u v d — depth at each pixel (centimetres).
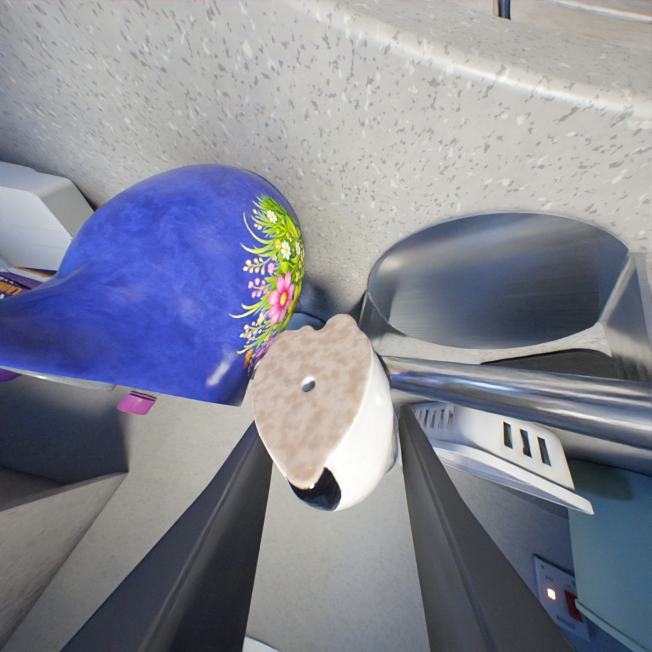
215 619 5.4
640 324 10.1
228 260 9.4
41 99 15.4
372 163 10.9
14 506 35.4
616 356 12.3
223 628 5.7
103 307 7.3
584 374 18.1
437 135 9.3
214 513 5.2
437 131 9.3
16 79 14.9
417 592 52.4
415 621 50.8
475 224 11.4
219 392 9.5
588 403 9.9
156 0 9.5
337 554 52.7
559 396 10.3
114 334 7.3
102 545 49.4
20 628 45.3
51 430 55.7
